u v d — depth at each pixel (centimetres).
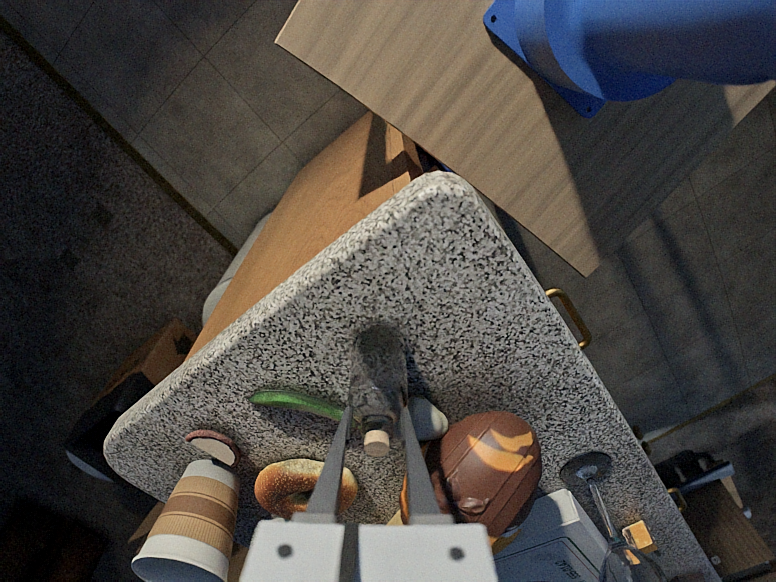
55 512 225.8
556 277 134.2
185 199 119.8
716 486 177.6
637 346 150.3
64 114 105.7
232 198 120.1
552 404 36.2
